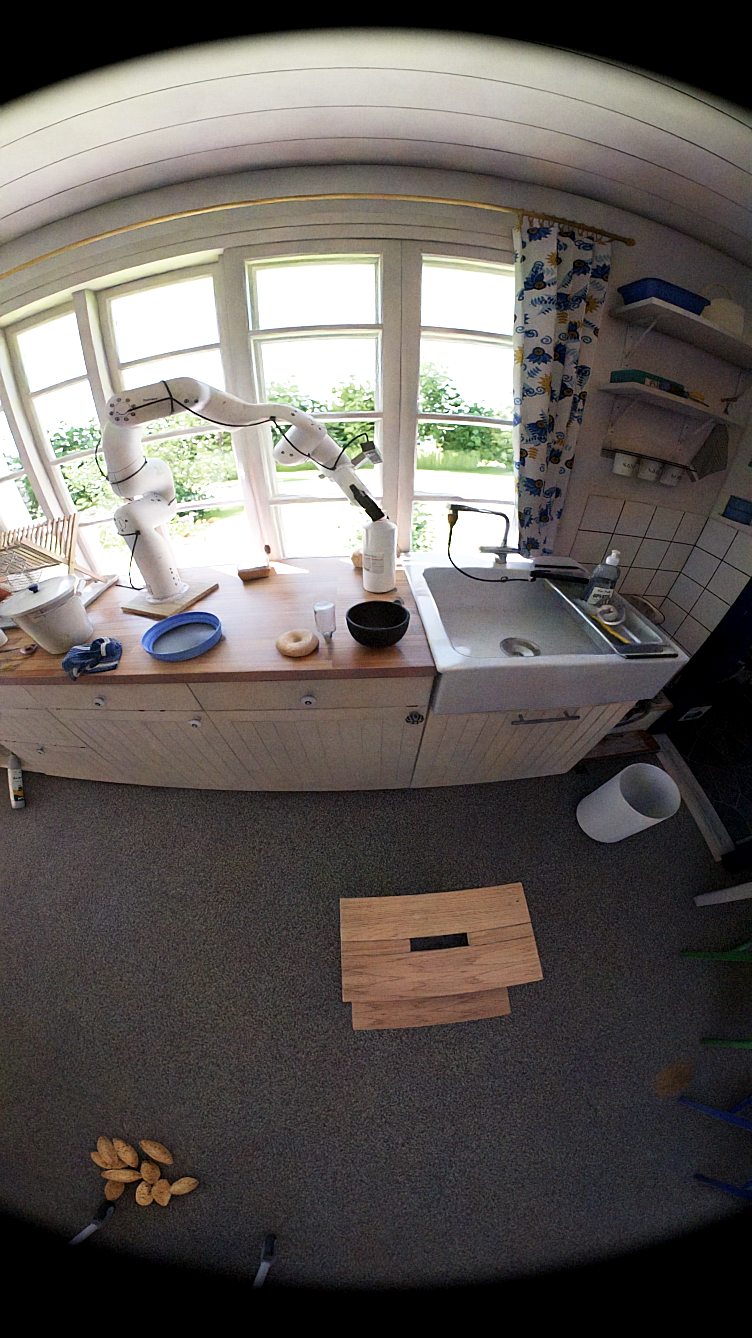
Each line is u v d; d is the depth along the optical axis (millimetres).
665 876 867
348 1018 598
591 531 1055
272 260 400
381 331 571
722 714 1473
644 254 309
